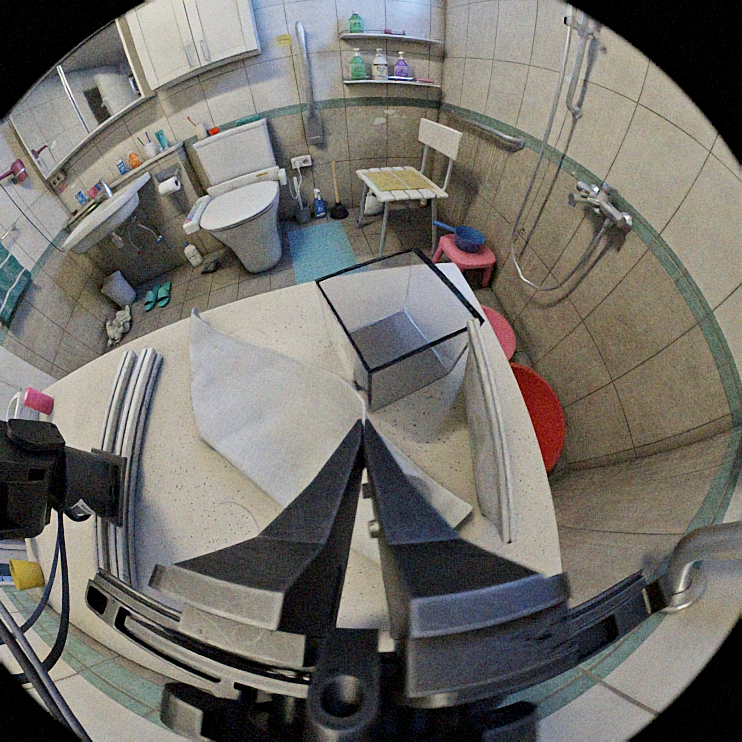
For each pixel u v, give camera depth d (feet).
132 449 0.609
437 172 4.083
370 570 0.509
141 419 0.653
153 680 0.262
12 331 1.443
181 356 0.754
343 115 2.852
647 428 1.420
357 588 0.493
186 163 2.778
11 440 0.177
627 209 0.986
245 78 1.644
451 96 2.184
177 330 0.800
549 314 2.753
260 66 1.484
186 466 0.618
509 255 3.179
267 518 0.565
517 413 0.626
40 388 1.923
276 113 2.553
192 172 3.066
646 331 1.306
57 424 0.693
